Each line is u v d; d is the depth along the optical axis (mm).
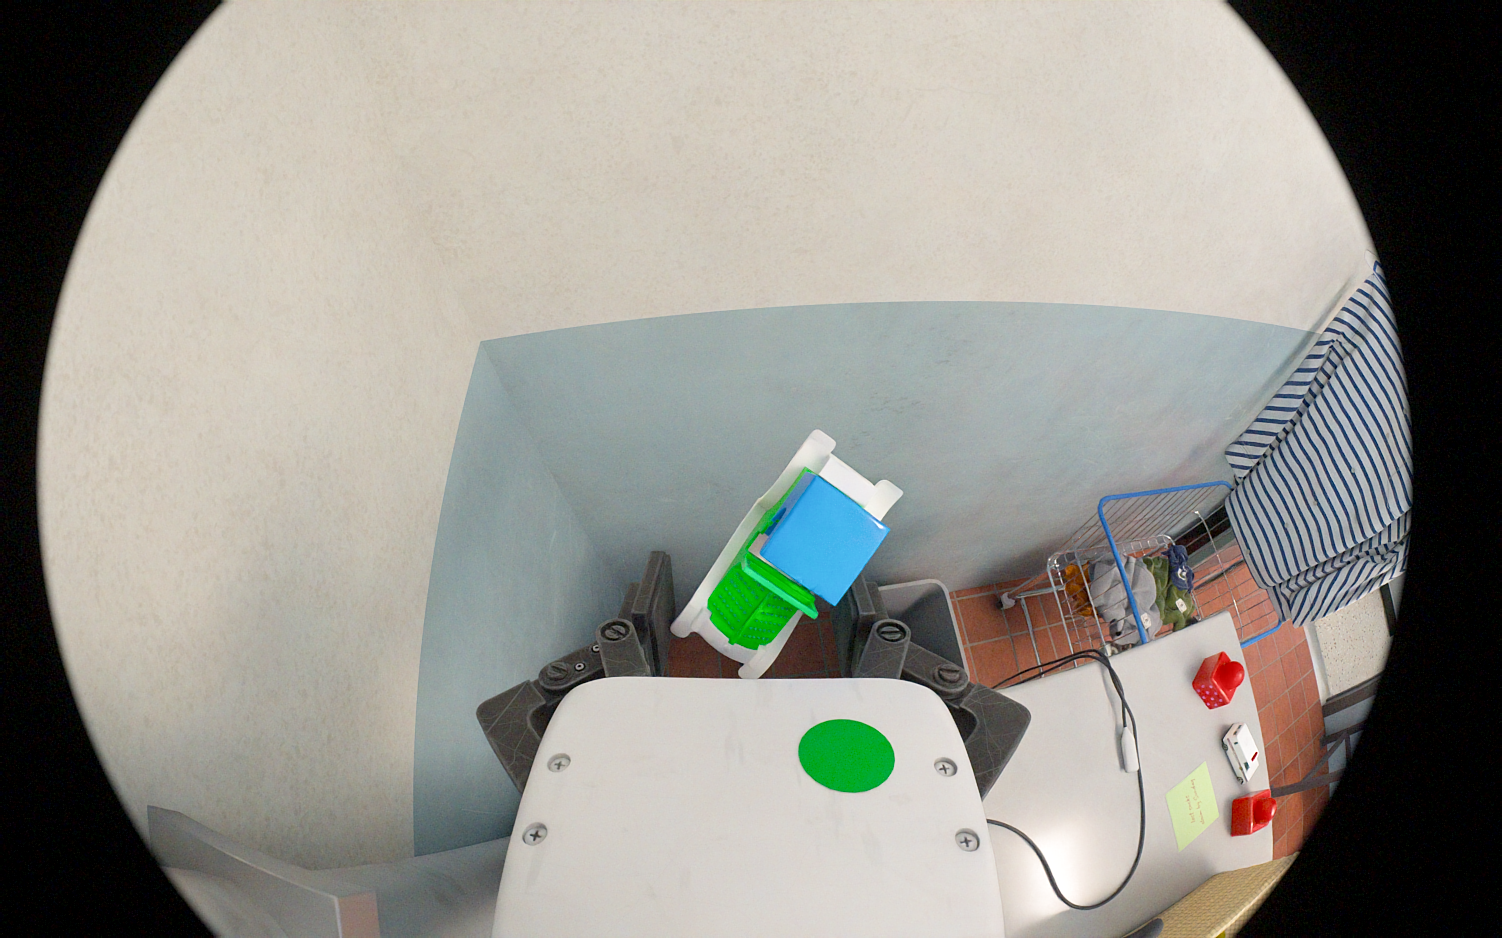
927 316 539
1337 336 477
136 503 115
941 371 623
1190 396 717
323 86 208
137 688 97
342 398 271
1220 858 280
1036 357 610
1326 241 370
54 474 69
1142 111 305
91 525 88
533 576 609
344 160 250
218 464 166
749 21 274
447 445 418
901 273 485
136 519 114
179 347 139
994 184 394
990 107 329
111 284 92
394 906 127
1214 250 435
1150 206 397
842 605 169
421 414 375
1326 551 538
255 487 191
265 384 201
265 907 73
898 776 89
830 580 146
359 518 281
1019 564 1417
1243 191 351
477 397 490
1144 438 833
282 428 214
